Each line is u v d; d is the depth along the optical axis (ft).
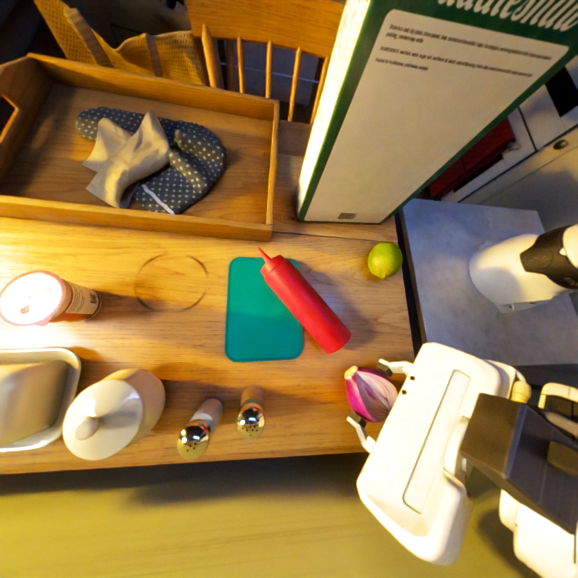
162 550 0.622
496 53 0.492
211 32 1.303
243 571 0.572
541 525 0.384
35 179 1.030
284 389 0.965
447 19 0.433
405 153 0.763
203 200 1.135
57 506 0.767
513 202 3.124
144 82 1.181
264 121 1.359
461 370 0.688
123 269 1.003
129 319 0.948
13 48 3.965
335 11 1.234
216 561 0.595
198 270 1.056
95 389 0.674
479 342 1.361
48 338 0.883
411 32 0.450
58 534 0.663
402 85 0.548
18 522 0.701
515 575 0.577
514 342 1.400
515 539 0.413
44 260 0.963
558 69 0.531
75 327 0.908
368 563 0.599
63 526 0.690
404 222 1.554
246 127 1.322
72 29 1.386
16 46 4.009
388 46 0.471
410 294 1.476
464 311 1.408
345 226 1.261
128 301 0.968
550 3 0.419
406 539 0.500
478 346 1.352
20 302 0.714
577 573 0.346
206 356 0.954
